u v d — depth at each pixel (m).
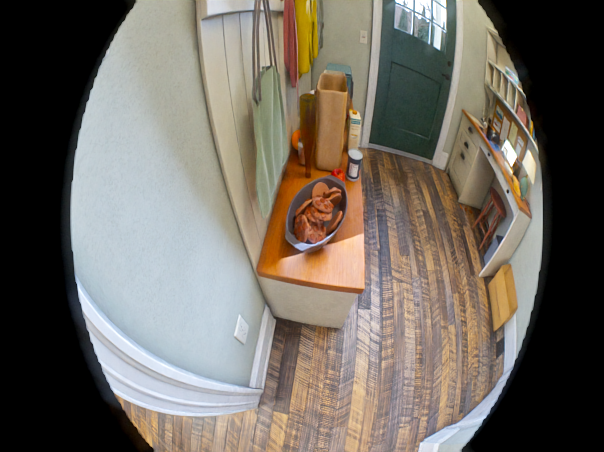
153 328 0.192
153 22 0.097
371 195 1.576
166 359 0.209
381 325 0.979
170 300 0.251
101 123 0.069
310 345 0.939
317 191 0.834
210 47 0.257
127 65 0.086
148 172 0.191
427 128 1.668
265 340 0.855
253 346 0.720
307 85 1.460
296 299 0.800
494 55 0.544
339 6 1.129
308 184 0.831
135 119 0.141
